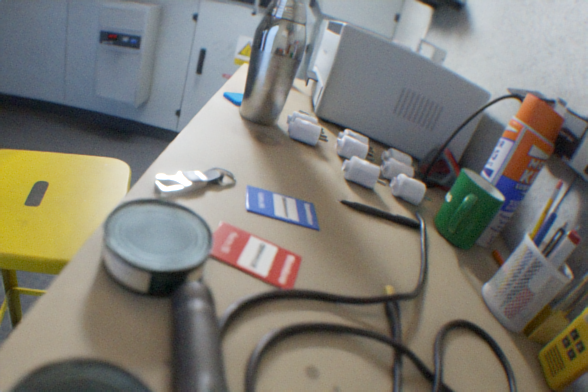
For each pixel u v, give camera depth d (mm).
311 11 1364
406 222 393
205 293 232
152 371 215
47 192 514
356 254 334
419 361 223
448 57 730
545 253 223
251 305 267
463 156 626
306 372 225
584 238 246
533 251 237
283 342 243
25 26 1939
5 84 2280
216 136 501
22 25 1940
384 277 312
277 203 380
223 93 687
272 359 231
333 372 226
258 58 501
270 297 268
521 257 256
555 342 219
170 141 2162
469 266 354
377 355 239
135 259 246
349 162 452
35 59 2077
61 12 1811
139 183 376
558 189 208
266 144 509
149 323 243
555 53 296
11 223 452
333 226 367
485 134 538
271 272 294
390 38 1274
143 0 1627
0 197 492
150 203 297
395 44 500
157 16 1615
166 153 437
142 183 376
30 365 206
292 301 274
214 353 195
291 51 470
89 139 2068
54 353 216
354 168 442
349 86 591
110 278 270
